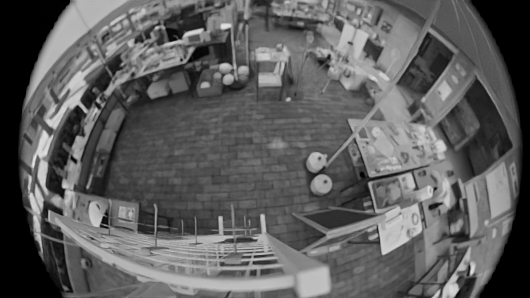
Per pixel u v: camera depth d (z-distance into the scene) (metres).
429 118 2.104
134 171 1.636
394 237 0.830
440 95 1.802
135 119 2.060
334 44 3.919
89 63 4.272
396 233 0.844
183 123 2.049
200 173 1.720
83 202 0.701
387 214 0.874
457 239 0.799
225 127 2.047
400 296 0.960
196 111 2.166
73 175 0.784
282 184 1.728
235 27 4.048
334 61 2.852
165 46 2.049
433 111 2.118
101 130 1.855
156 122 2.040
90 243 0.068
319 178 1.568
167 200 1.524
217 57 2.876
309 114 2.255
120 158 1.694
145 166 1.687
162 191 1.566
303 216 1.306
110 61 1.742
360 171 1.535
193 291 0.587
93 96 1.507
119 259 0.074
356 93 2.668
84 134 1.045
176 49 1.808
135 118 2.071
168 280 0.078
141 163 1.700
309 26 3.921
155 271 0.079
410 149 1.240
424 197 0.810
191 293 0.574
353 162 1.571
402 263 1.228
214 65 2.562
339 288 1.169
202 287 0.081
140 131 1.946
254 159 1.852
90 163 1.533
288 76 2.696
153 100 2.283
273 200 1.637
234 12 3.464
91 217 0.539
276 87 2.507
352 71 2.409
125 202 0.823
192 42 1.942
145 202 1.468
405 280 1.083
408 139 1.305
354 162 1.541
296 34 4.005
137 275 0.542
